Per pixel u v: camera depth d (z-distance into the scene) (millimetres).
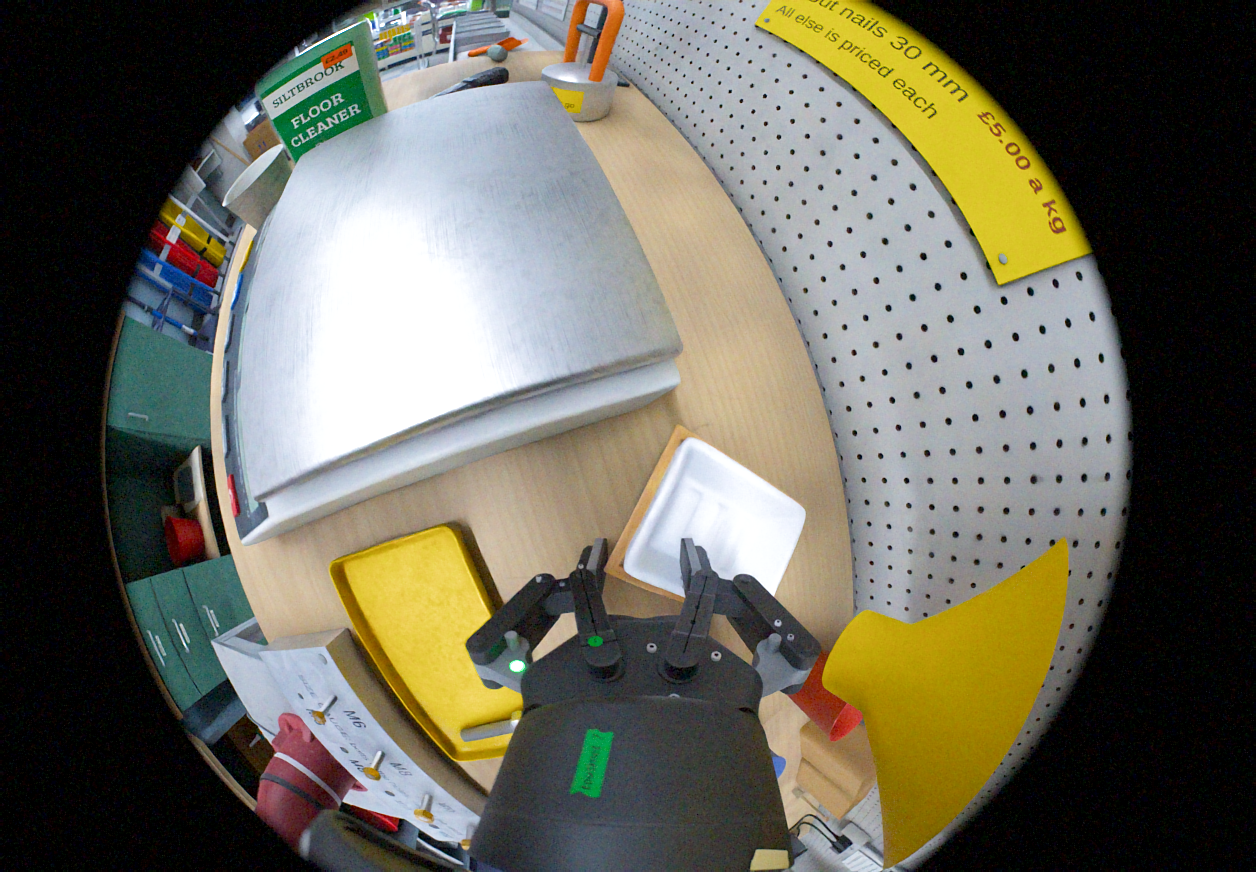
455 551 169
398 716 138
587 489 197
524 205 101
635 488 204
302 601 134
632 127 231
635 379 129
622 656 89
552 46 292
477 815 117
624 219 112
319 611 138
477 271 96
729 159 221
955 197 58
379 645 146
